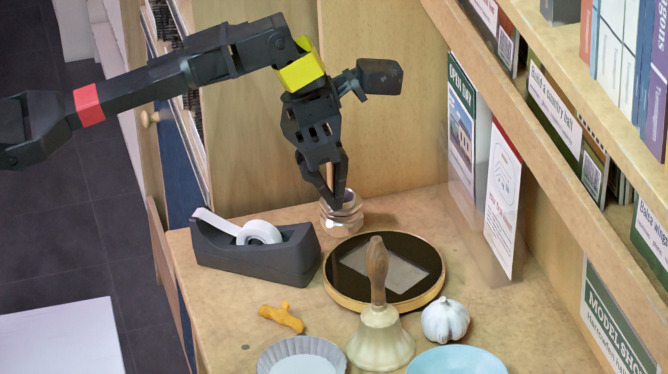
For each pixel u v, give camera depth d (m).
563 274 1.977
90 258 3.397
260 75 2.088
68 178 3.633
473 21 1.954
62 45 4.007
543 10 1.278
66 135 1.736
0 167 1.722
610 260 1.554
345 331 1.975
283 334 1.975
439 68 2.111
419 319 1.988
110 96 1.739
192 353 2.865
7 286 3.333
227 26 1.776
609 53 1.168
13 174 3.654
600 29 1.178
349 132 2.126
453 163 2.148
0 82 3.971
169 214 2.794
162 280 3.189
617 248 1.539
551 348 1.936
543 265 2.046
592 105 1.176
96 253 3.410
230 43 1.734
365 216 2.160
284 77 1.751
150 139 3.121
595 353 1.918
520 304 2.003
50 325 2.127
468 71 1.890
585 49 1.215
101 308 2.151
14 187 3.613
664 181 1.098
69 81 3.962
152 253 3.402
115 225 3.486
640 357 1.775
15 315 2.146
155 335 3.192
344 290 2.002
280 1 2.038
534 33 1.263
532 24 1.272
